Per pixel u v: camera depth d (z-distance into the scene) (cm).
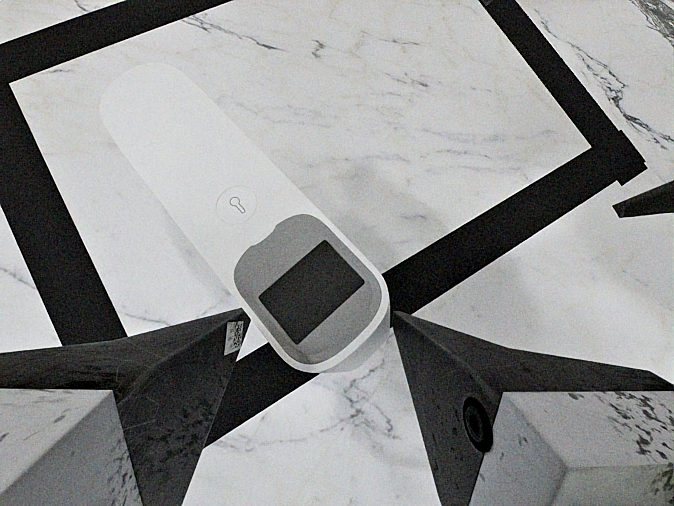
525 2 23.0
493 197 19.2
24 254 15.6
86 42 18.3
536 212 19.3
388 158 19.0
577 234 19.3
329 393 15.8
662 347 18.4
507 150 20.0
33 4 18.5
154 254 16.3
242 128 18.3
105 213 16.4
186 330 6.3
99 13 18.8
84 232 16.1
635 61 23.0
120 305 15.6
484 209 19.0
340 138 18.9
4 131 16.7
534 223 19.1
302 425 15.4
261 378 15.6
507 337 17.5
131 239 16.3
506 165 19.8
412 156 19.2
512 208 19.2
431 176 19.0
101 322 15.3
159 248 16.4
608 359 17.9
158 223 16.6
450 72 20.8
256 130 18.4
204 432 6.2
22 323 14.9
